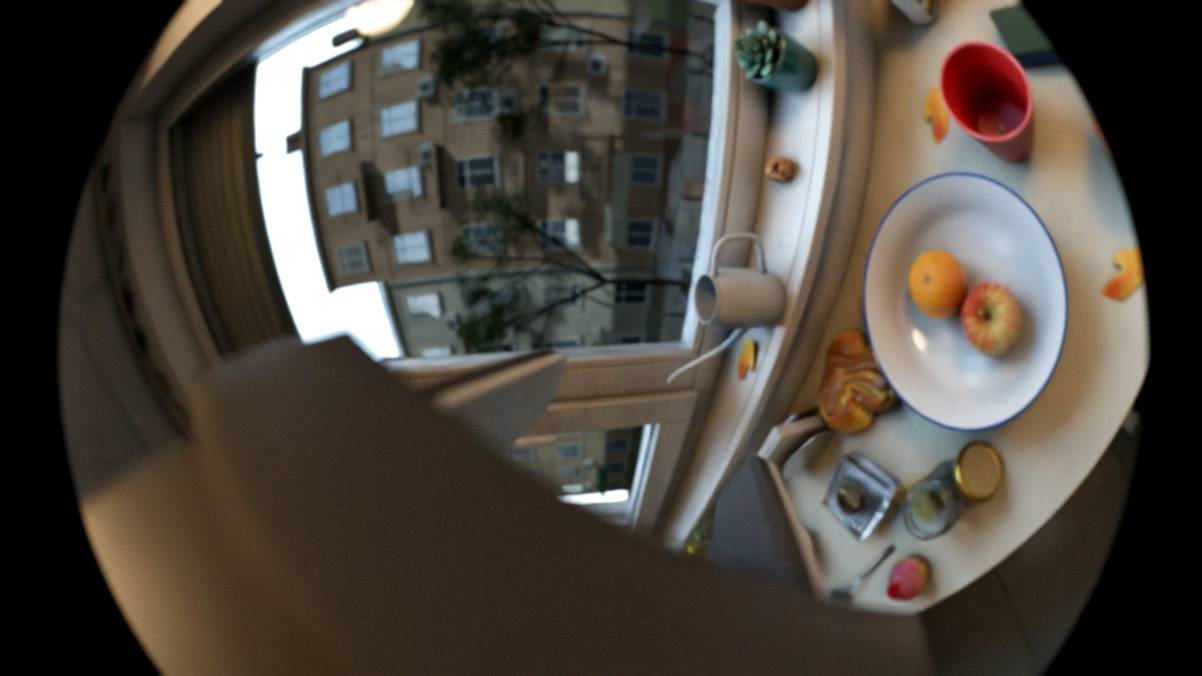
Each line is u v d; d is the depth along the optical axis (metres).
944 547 0.167
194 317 0.255
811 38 0.183
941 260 0.171
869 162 0.271
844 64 0.175
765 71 0.218
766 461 0.078
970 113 0.084
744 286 0.360
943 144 0.147
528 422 0.086
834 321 0.404
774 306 0.370
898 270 0.249
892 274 0.254
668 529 0.879
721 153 0.353
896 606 0.203
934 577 0.163
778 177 0.314
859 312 0.351
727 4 0.216
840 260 0.357
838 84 0.192
